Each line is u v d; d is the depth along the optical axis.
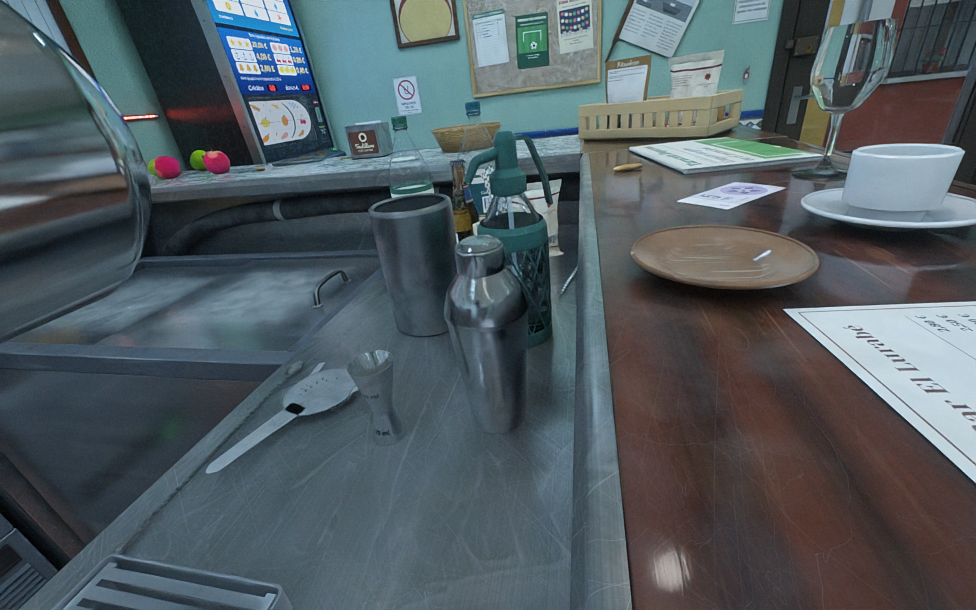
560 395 0.483
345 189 1.090
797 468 0.149
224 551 0.350
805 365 0.198
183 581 0.304
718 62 0.893
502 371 0.392
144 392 0.759
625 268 0.324
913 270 0.272
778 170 0.566
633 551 0.129
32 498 1.072
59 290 0.090
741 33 1.922
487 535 0.338
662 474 0.152
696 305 0.261
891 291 0.251
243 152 1.943
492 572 0.311
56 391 0.819
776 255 0.288
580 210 0.526
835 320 0.228
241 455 0.450
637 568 0.124
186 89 1.855
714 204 0.452
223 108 1.861
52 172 0.080
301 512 0.377
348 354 0.616
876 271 0.276
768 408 0.176
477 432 0.444
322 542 0.348
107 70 1.732
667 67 2.042
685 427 0.172
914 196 0.311
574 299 0.699
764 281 0.248
